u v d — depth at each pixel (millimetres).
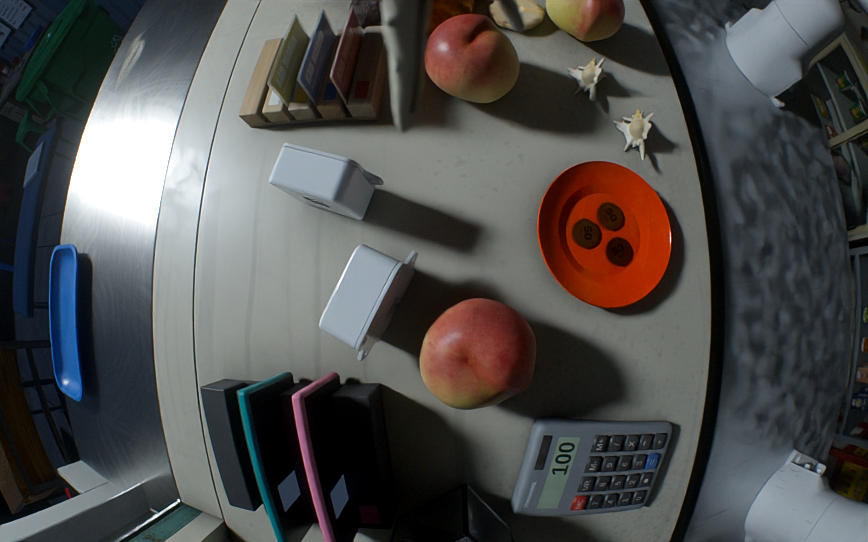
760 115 331
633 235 270
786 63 257
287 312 281
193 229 295
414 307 276
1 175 1606
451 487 255
